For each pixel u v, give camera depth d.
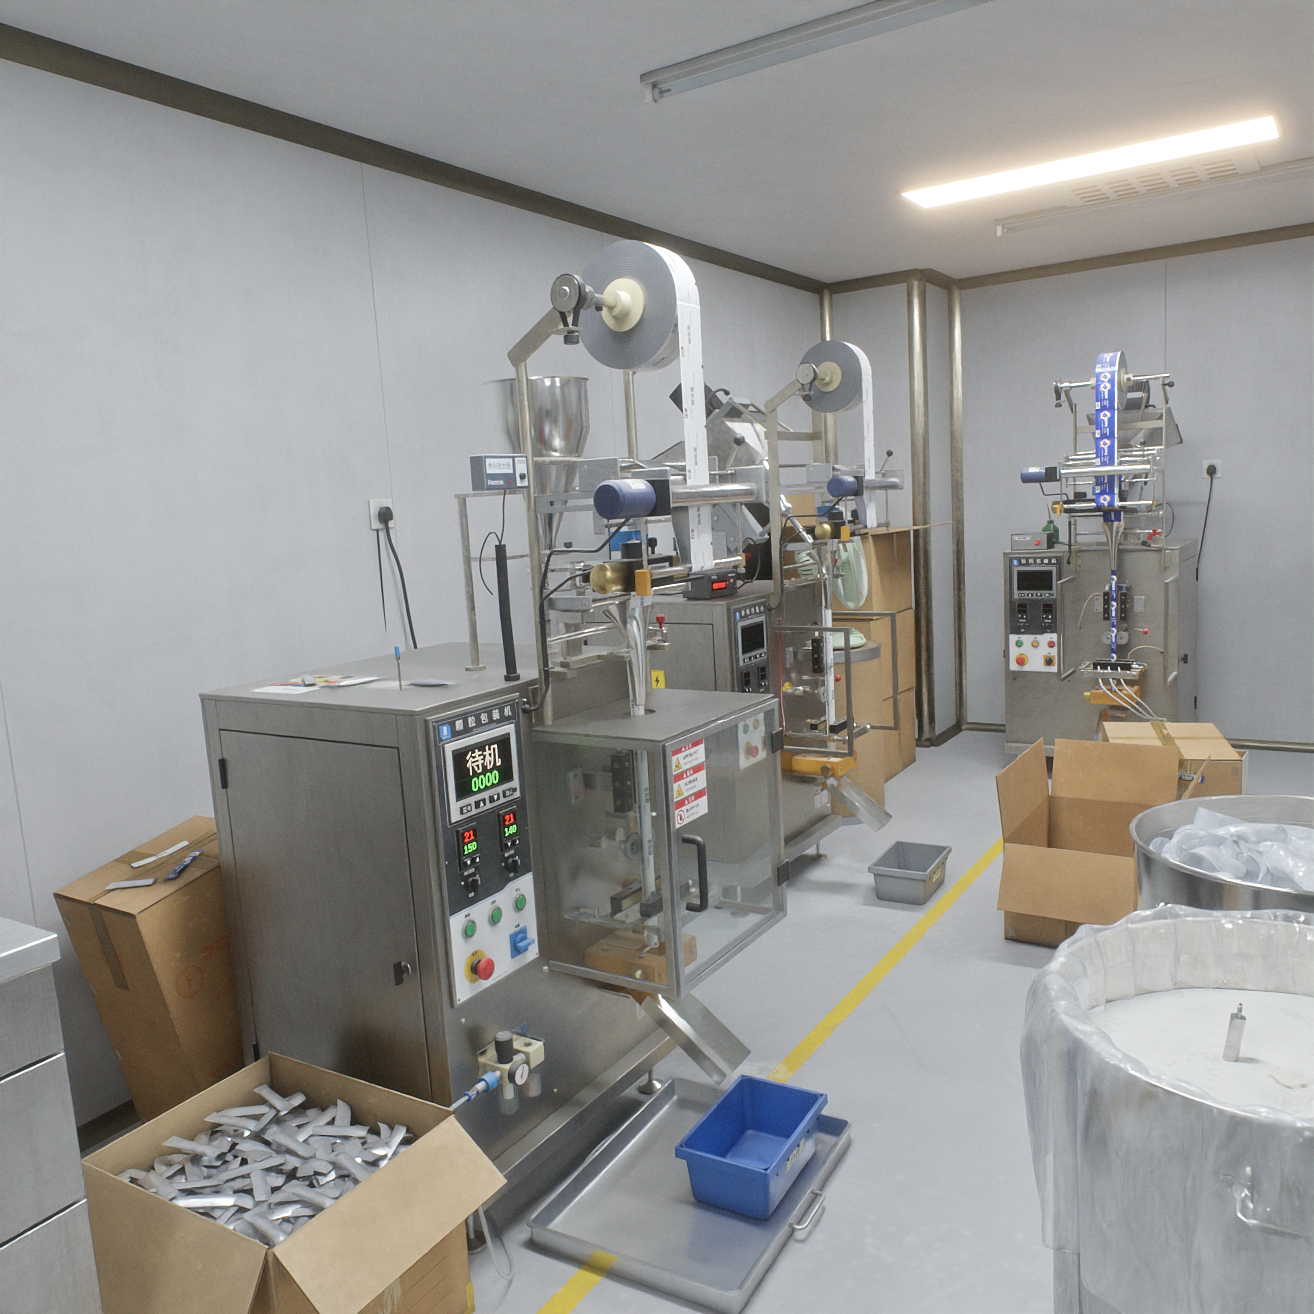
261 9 2.230
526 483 1.988
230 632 2.768
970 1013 2.837
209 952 2.269
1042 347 5.554
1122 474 4.315
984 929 3.360
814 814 3.974
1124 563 4.652
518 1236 2.075
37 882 2.383
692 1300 1.873
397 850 1.926
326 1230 1.578
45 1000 1.409
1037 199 4.139
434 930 1.908
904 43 2.596
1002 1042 2.682
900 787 4.984
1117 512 4.499
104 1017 2.371
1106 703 4.614
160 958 2.176
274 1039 2.215
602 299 1.954
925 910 3.537
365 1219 1.619
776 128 3.150
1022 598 4.896
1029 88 2.947
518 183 3.538
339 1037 2.099
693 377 2.021
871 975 3.090
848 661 3.505
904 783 5.047
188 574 2.665
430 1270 1.793
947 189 3.886
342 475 3.054
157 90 2.551
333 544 3.035
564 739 2.062
